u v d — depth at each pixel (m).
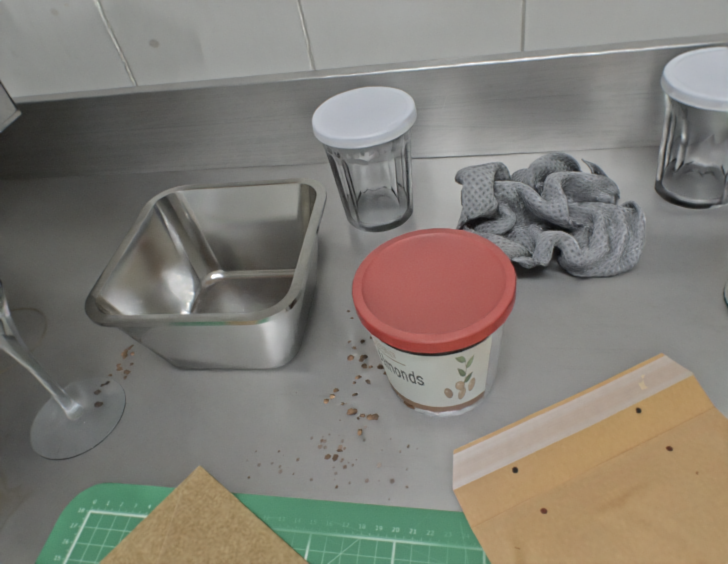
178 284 0.484
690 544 0.295
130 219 0.616
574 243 0.438
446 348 0.311
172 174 0.670
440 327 0.316
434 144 0.595
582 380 0.386
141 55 0.597
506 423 0.372
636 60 0.504
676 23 0.496
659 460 0.331
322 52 0.564
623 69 0.511
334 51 0.561
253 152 0.637
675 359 0.386
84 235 0.608
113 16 0.571
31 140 0.674
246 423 0.404
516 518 0.320
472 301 0.326
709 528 0.300
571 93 0.534
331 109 0.492
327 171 0.621
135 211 0.626
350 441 0.381
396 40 0.544
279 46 0.567
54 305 0.532
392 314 0.329
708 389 0.366
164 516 0.359
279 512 0.350
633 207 0.469
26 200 0.681
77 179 0.698
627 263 0.445
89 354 0.479
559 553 0.300
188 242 0.499
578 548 0.299
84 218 0.632
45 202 0.671
